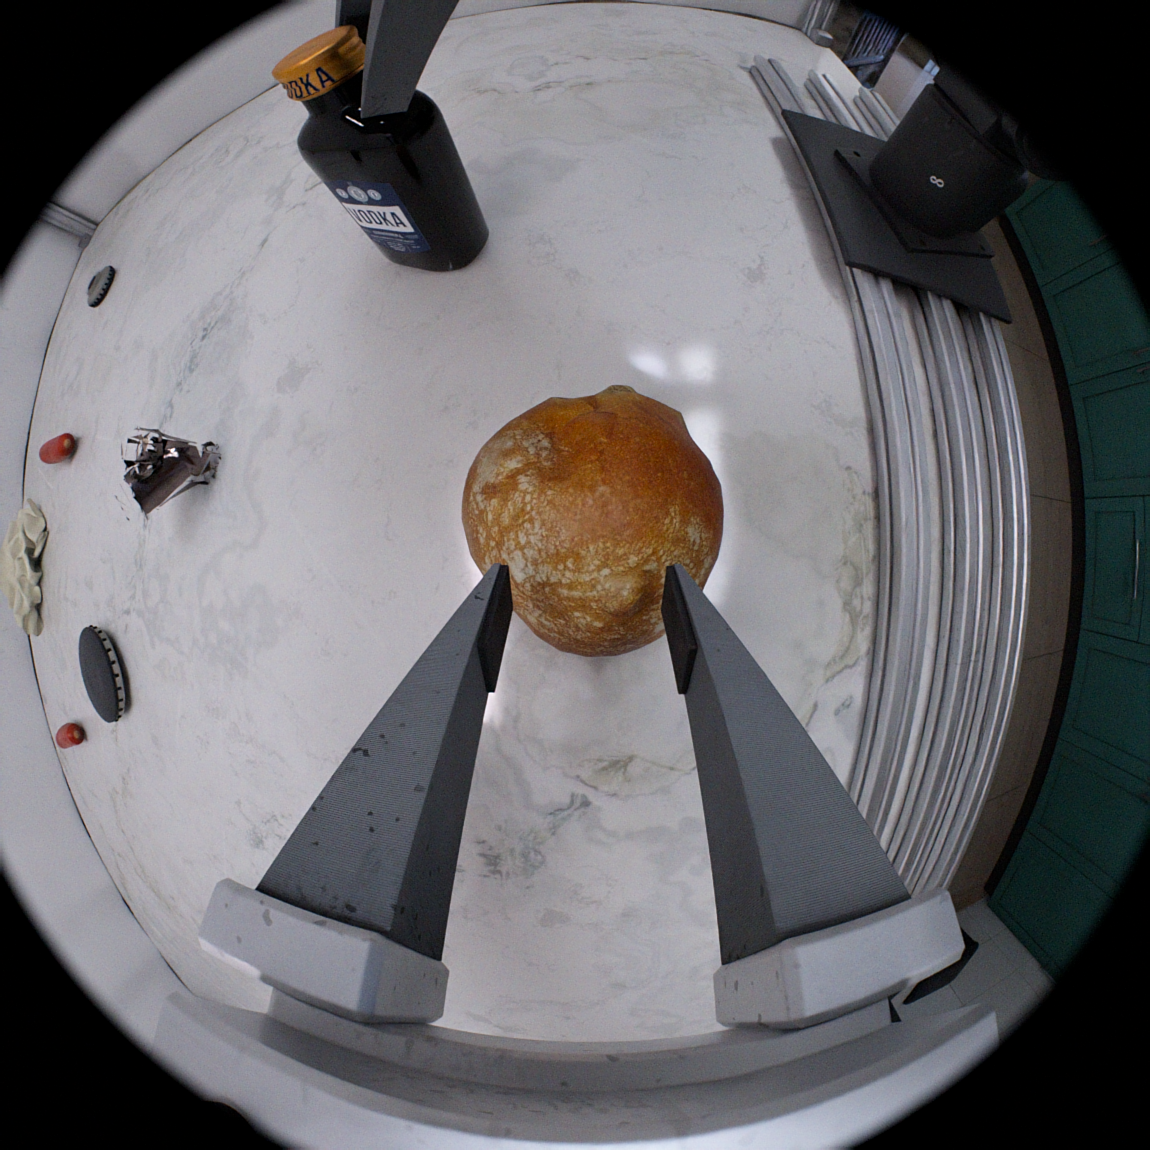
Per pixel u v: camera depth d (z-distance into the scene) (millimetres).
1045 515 888
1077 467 798
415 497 189
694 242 169
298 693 203
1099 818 469
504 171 172
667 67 153
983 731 165
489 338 181
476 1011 219
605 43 152
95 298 191
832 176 133
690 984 202
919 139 76
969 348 156
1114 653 596
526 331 180
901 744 160
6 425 184
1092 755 611
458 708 73
